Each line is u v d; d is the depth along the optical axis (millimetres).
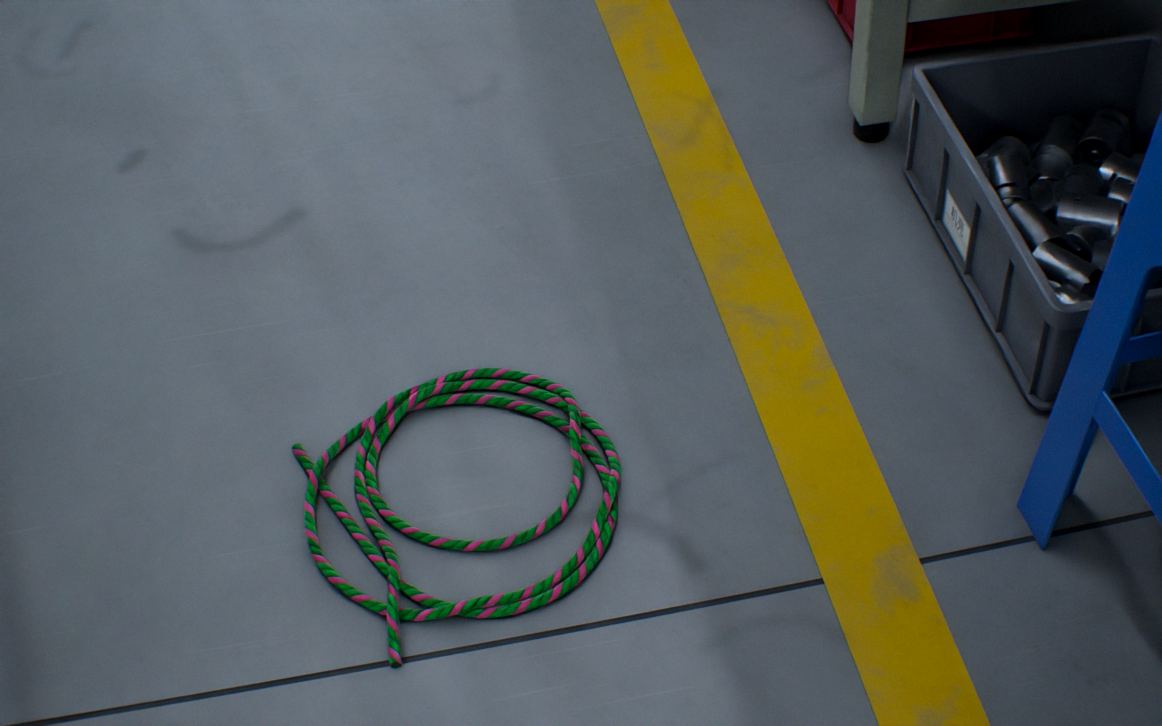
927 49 1858
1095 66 1679
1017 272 1483
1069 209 1583
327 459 1462
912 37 1851
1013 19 1861
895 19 1654
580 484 1444
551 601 1362
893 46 1676
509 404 1509
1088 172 1618
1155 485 1192
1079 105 1711
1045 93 1691
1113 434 1241
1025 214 1575
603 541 1397
